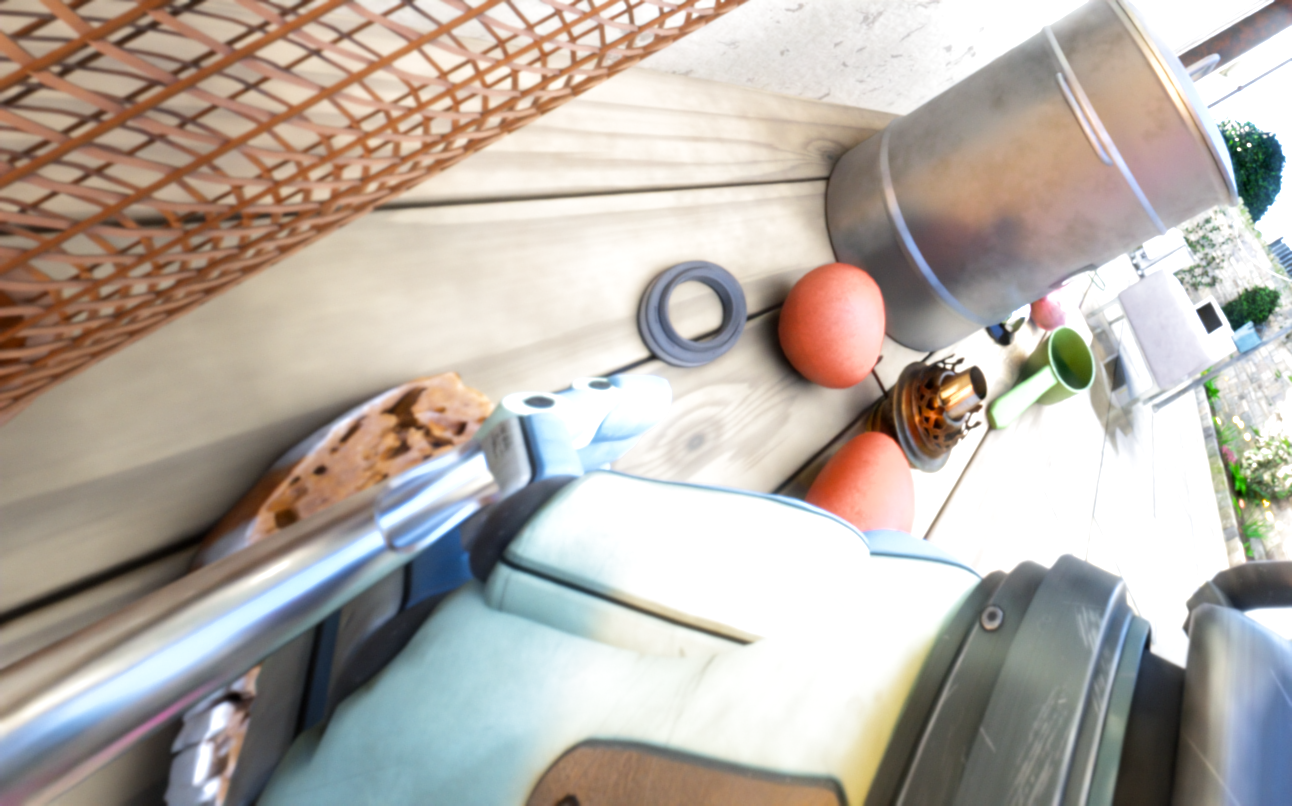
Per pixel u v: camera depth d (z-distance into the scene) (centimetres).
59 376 8.7
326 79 18.4
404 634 6.8
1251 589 8.5
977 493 38.9
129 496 11.7
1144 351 341.2
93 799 10.0
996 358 53.2
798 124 43.2
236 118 16.0
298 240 8.8
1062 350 60.6
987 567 35.6
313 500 13.0
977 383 33.9
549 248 21.9
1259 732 6.1
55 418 11.4
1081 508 208.0
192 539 12.3
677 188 29.6
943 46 66.5
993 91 41.2
